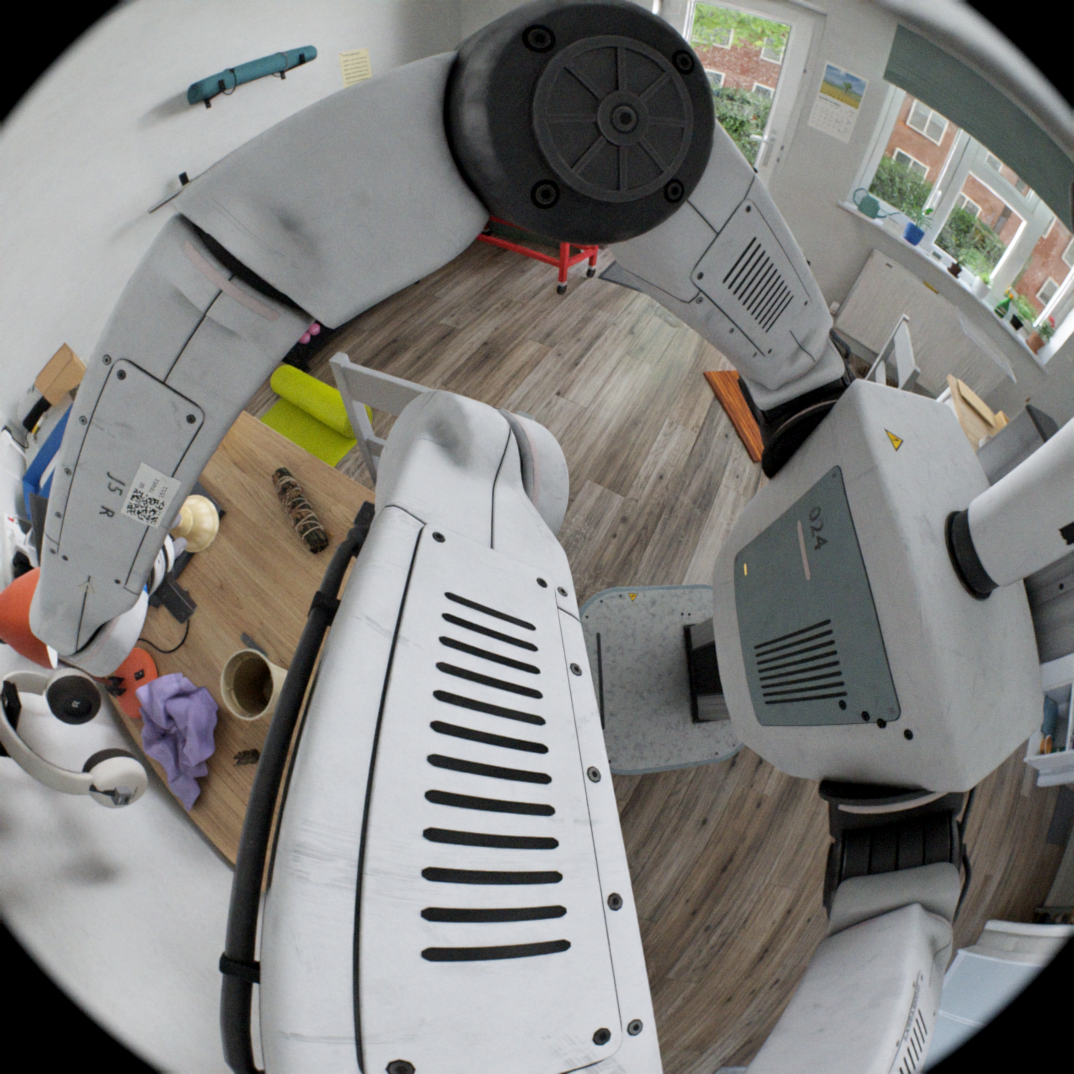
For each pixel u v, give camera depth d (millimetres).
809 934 708
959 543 168
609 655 972
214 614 509
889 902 98
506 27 52
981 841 696
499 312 1969
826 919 728
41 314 546
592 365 1792
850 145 1040
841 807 194
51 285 528
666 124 88
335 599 116
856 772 206
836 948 94
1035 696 123
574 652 109
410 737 63
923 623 157
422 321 1932
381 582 87
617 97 77
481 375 1743
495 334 1880
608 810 73
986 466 220
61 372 631
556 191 102
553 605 118
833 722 231
